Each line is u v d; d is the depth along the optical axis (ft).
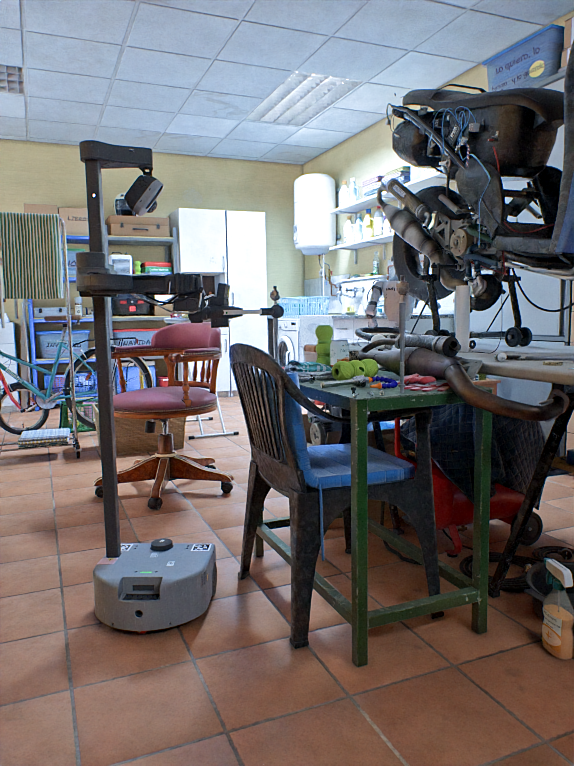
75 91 15.437
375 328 10.118
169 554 6.229
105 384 5.952
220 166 22.276
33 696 4.777
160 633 5.690
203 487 10.458
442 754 4.081
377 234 17.738
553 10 11.647
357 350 7.308
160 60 13.640
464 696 4.689
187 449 13.419
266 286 21.790
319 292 22.760
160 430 13.253
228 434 14.803
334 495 5.503
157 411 9.343
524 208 7.207
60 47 12.897
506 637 5.522
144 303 20.280
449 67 14.301
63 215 19.164
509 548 6.011
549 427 11.144
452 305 15.554
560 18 11.967
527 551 7.471
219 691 4.801
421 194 8.301
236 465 11.935
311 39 12.714
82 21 11.775
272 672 5.043
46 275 12.592
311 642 5.491
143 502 9.675
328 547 7.700
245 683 4.899
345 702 4.641
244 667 5.120
